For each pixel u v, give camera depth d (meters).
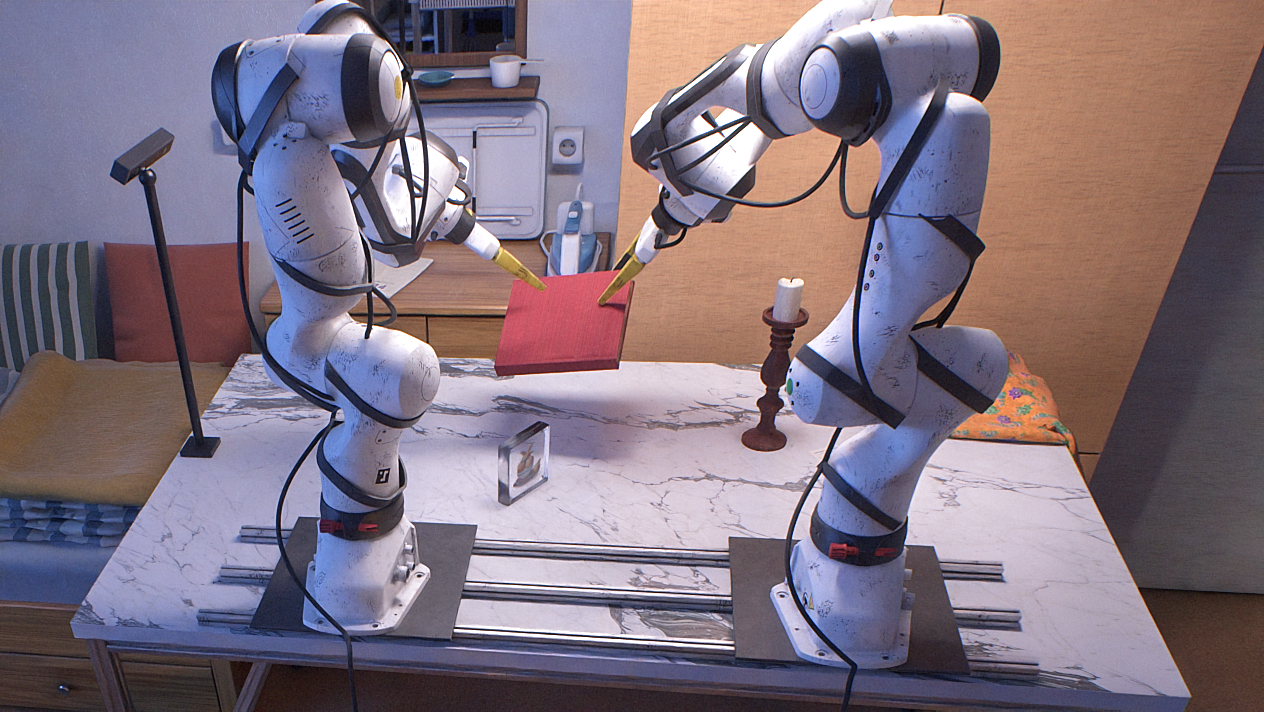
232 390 2.261
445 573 1.700
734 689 1.580
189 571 1.794
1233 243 2.362
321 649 1.655
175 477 2.018
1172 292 2.446
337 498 1.575
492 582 1.687
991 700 1.499
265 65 1.236
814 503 1.825
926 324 1.339
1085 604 1.591
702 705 2.712
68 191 2.928
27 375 2.789
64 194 2.936
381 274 2.612
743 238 2.147
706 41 1.945
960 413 1.352
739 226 2.134
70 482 2.433
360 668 1.679
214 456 2.066
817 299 2.197
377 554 1.592
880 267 1.273
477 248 1.760
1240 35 1.806
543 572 1.731
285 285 1.351
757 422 2.032
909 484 1.418
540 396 2.159
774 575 1.644
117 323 3.019
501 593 1.684
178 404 2.707
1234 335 2.480
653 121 1.561
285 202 1.255
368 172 1.426
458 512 1.873
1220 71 1.841
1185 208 1.980
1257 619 2.817
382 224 1.564
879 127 1.227
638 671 1.574
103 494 2.417
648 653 1.565
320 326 1.418
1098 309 2.116
